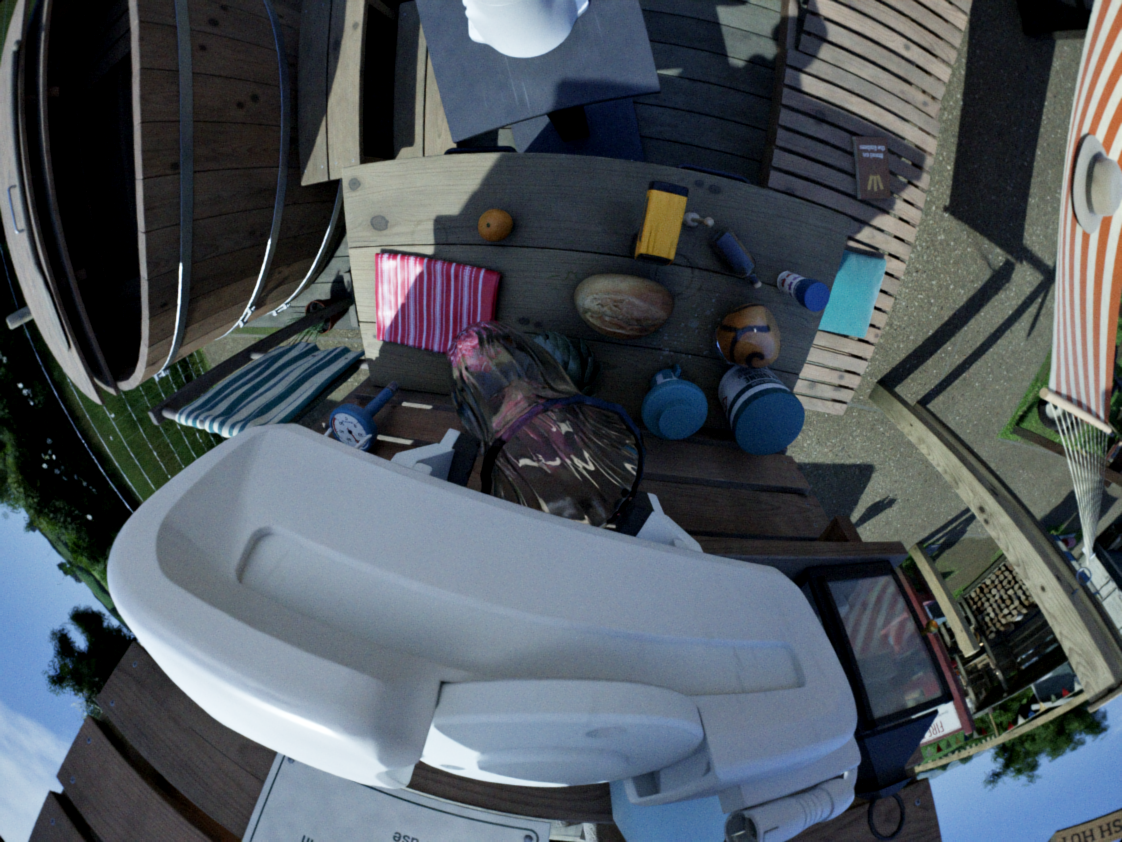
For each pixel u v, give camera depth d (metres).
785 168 0.748
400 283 0.530
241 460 0.063
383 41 0.767
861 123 0.605
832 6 0.394
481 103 0.407
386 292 0.538
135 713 0.122
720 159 0.998
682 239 0.456
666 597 0.084
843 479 1.739
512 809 0.171
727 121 0.912
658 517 0.138
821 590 0.231
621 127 0.977
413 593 0.062
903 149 0.604
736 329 0.446
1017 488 1.572
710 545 0.259
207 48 0.314
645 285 0.446
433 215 0.472
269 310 1.282
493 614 0.066
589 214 0.454
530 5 0.246
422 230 0.487
